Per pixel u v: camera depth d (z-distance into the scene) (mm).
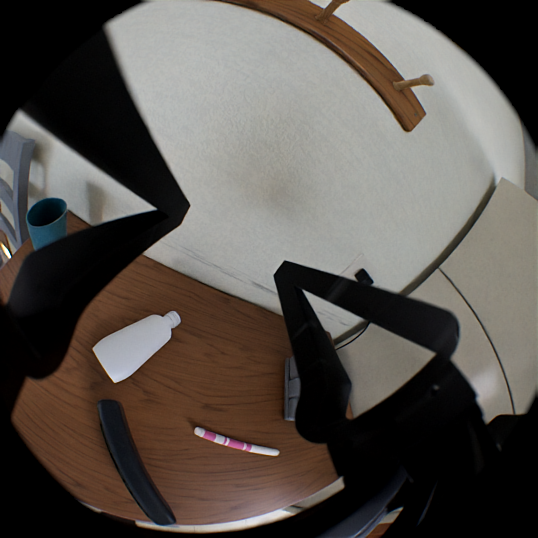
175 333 225
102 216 211
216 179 212
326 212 257
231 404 197
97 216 208
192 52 73
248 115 156
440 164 174
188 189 216
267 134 176
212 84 119
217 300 325
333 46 67
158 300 240
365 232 284
